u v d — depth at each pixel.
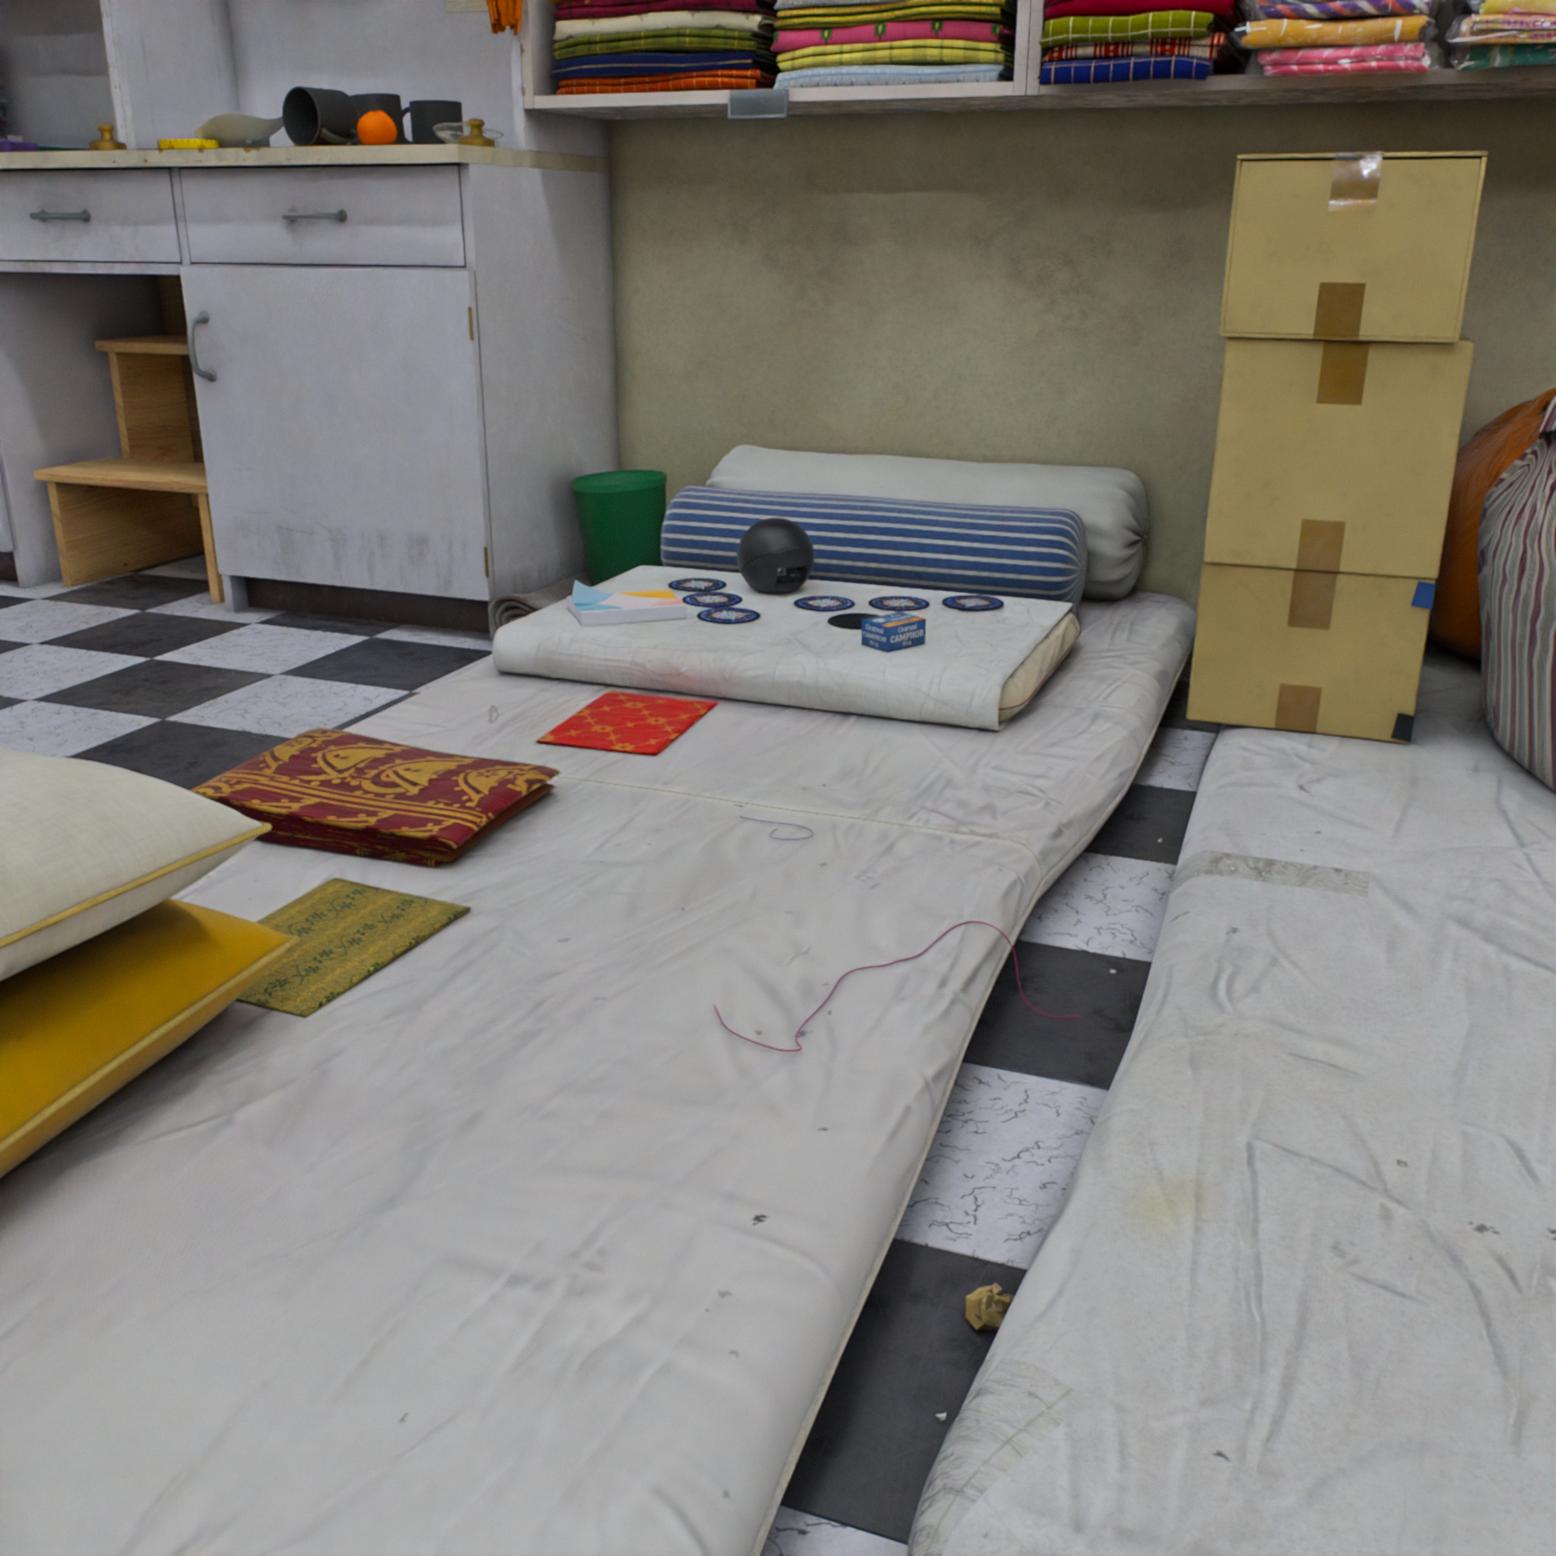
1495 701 1.771
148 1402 0.788
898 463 2.549
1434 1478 0.743
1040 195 2.475
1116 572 2.414
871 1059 1.120
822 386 2.714
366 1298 0.866
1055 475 2.450
